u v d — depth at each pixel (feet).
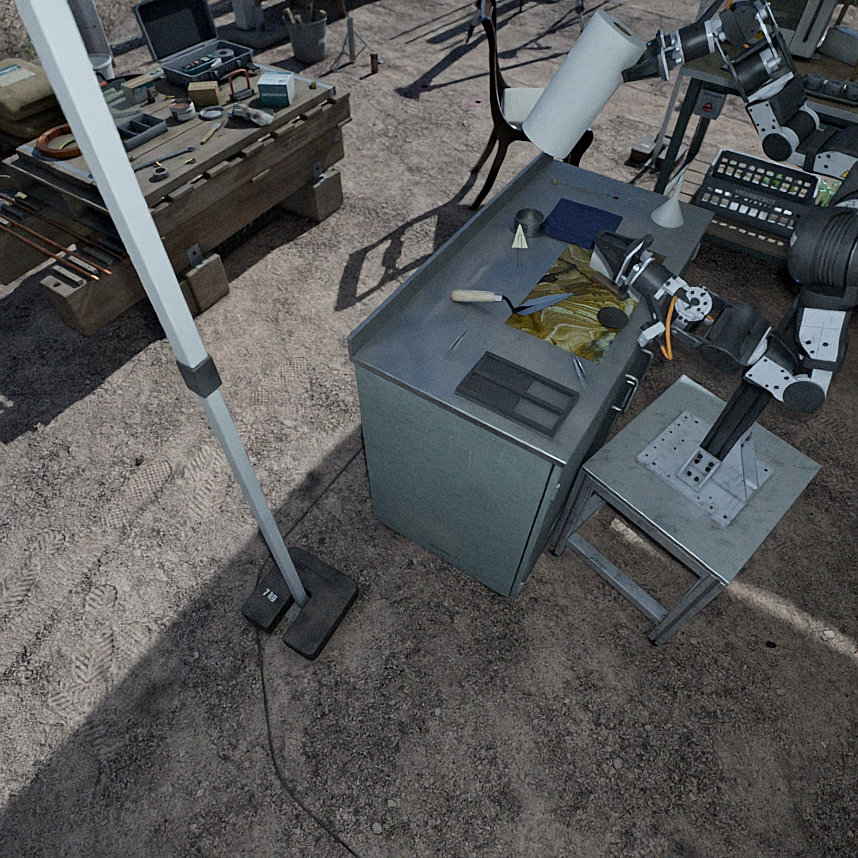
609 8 15.409
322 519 6.002
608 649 5.234
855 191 2.655
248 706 4.911
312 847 4.312
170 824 4.381
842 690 5.016
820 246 2.470
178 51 8.229
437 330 4.044
